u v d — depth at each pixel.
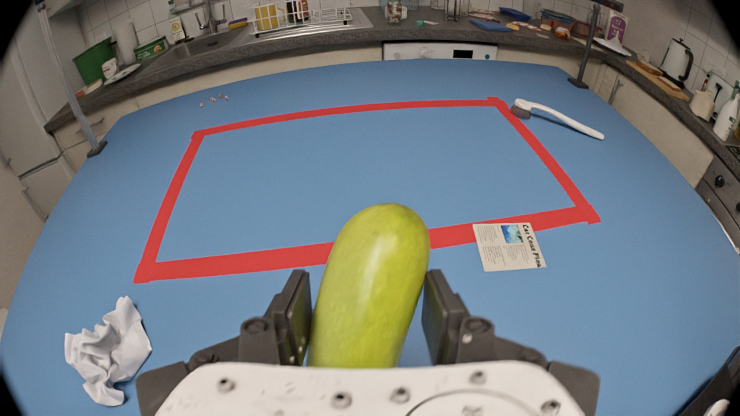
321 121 0.616
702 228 0.377
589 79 1.091
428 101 0.667
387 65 0.841
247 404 0.052
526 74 0.829
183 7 1.062
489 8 1.312
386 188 0.468
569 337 0.290
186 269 0.373
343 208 0.442
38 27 0.572
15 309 0.284
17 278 0.844
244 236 0.412
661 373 0.228
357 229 0.135
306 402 0.055
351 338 0.117
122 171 0.554
